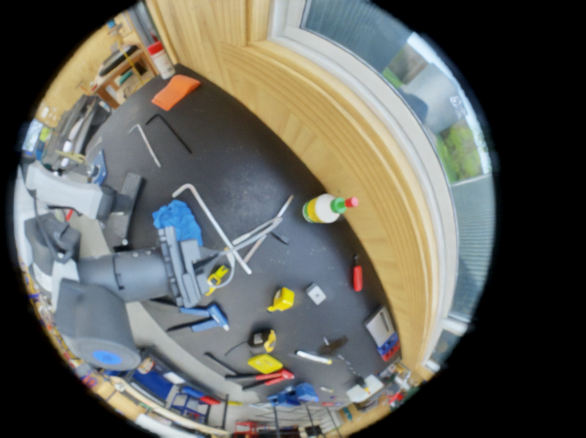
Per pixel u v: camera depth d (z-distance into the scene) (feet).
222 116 1.252
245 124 1.248
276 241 1.172
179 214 1.164
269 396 0.963
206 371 3.652
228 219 1.178
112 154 1.210
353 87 0.468
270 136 1.241
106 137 1.231
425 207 0.449
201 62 1.086
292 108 0.784
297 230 1.181
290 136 1.149
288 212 1.191
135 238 1.145
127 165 1.200
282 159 1.225
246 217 1.182
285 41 0.475
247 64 0.686
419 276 0.521
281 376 0.996
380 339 1.070
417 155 0.430
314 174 1.265
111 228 1.140
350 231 1.189
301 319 1.118
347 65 0.423
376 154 0.514
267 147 1.231
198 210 1.179
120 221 1.100
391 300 1.105
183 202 1.132
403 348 0.972
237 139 1.233
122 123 1.248
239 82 1.029
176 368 3.588
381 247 0.951
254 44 0.520
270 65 0.581
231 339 1.089
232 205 1.187
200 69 1.254
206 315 1.047
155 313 1.087
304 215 1.167
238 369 1.046
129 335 0.174
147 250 0.417
